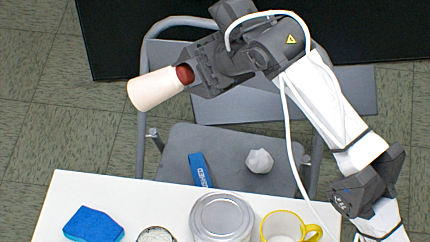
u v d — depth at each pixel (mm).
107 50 2628
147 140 2643
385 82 2764
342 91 2734
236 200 1579
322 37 2648
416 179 2541
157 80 1414
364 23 2609
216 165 2053
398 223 1289
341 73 2779
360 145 1196
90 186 1677
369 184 1186
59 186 1678
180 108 2715
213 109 2700
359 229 1309
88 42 2592
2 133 2669
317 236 1545
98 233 1583
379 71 2792
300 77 1193
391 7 2558
